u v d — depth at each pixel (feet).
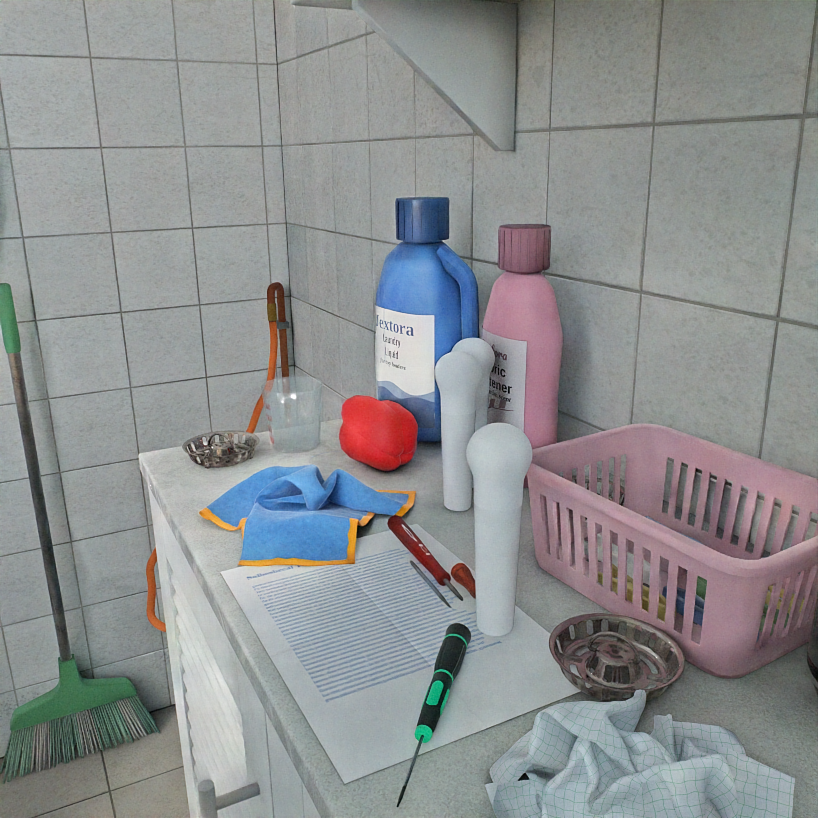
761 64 1.923
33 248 4.561
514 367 2.425
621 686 1.575
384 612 1.852
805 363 1.943
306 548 2.099
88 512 5.118
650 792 1.152
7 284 4.354
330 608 1.872
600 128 2.466
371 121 3.873
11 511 4.892
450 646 1.630
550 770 1.345
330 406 4.998
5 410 4.721
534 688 1.579
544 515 1.979
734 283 2.097
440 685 1.525
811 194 1.859
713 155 2.093
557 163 2.669
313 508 2.281
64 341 4.774
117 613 5.395
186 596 2.492
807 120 1.839
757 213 2.000
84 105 4.487
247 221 5.099
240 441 2.945
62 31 4.339
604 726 1.222
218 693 2.311
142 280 4.893
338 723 1.489
